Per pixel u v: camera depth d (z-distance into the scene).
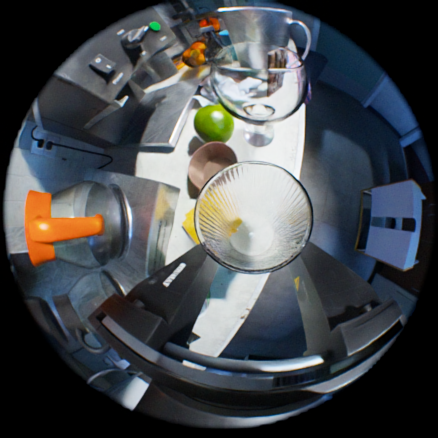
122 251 0.180
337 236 0.797
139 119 0.240
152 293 0.050
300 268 0.062
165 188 0.174
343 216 0.781
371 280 0.599
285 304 0.906
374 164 0.617
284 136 0.183
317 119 0.809
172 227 0.239
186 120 0.233
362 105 0.532
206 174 0.219
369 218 0.675
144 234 0.169
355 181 0.729
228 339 0.210
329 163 0.811
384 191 0.397
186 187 0.230
